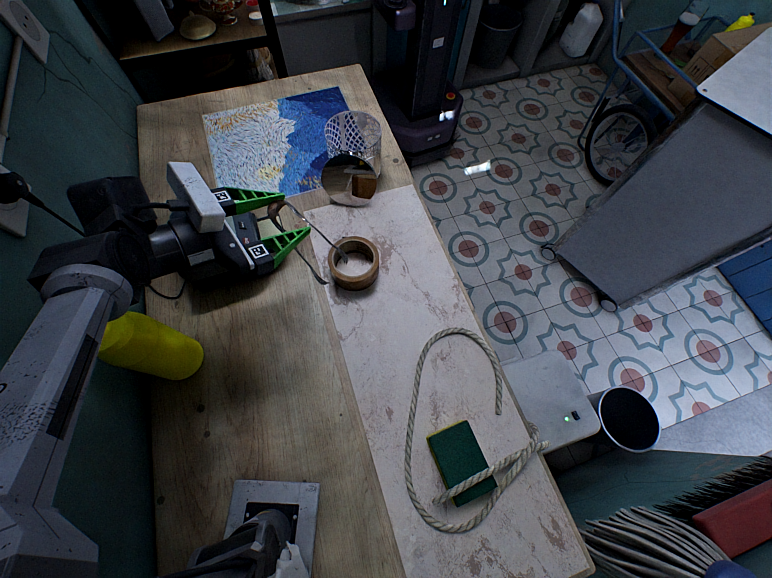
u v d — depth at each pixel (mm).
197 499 503
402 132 1623
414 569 472
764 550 524
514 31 1937
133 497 472
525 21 1989
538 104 2086
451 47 1389
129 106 820
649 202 1094
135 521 463
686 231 1059
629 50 2035
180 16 908
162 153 783
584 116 2051
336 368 588
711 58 1294
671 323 1506
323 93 880
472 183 1814
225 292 642
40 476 169
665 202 1056
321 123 834
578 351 1443
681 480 848
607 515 808
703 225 1011
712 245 1024
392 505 503
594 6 2002
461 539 488
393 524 494
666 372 1414
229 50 876
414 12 1246
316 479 517
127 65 834
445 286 655
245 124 827
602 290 1566
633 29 1980
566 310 1520
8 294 377
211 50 863
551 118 2037
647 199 1094
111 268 278
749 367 1431
